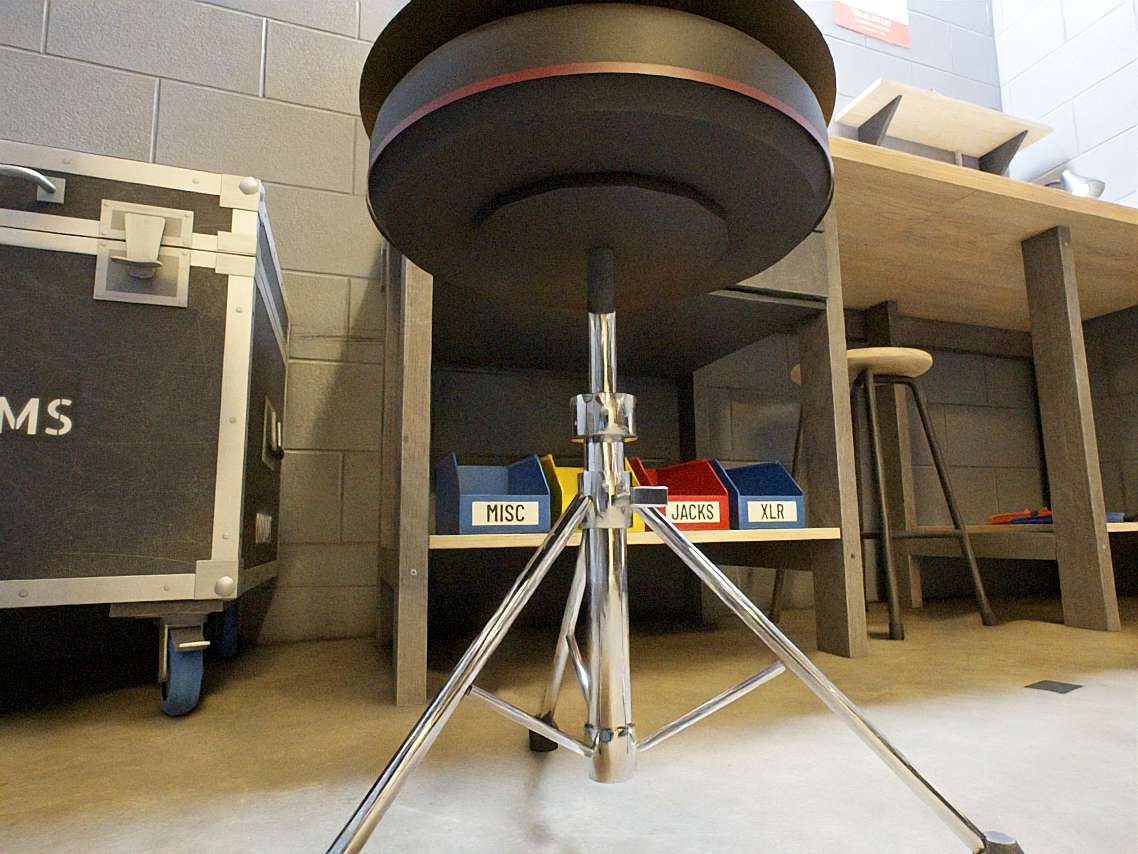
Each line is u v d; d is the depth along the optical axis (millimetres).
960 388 2184
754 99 369
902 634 1284
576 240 491
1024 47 2389
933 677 961
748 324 1285
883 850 449
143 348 827
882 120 2074
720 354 1500
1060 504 1440
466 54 365
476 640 393
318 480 1455
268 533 1170
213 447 840
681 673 1027
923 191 1307
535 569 425
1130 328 2033
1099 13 2154
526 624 1573
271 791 574
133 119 1424
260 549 1065
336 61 1597
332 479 1465
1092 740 671
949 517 2089
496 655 1212
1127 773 583
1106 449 2085
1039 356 1494
